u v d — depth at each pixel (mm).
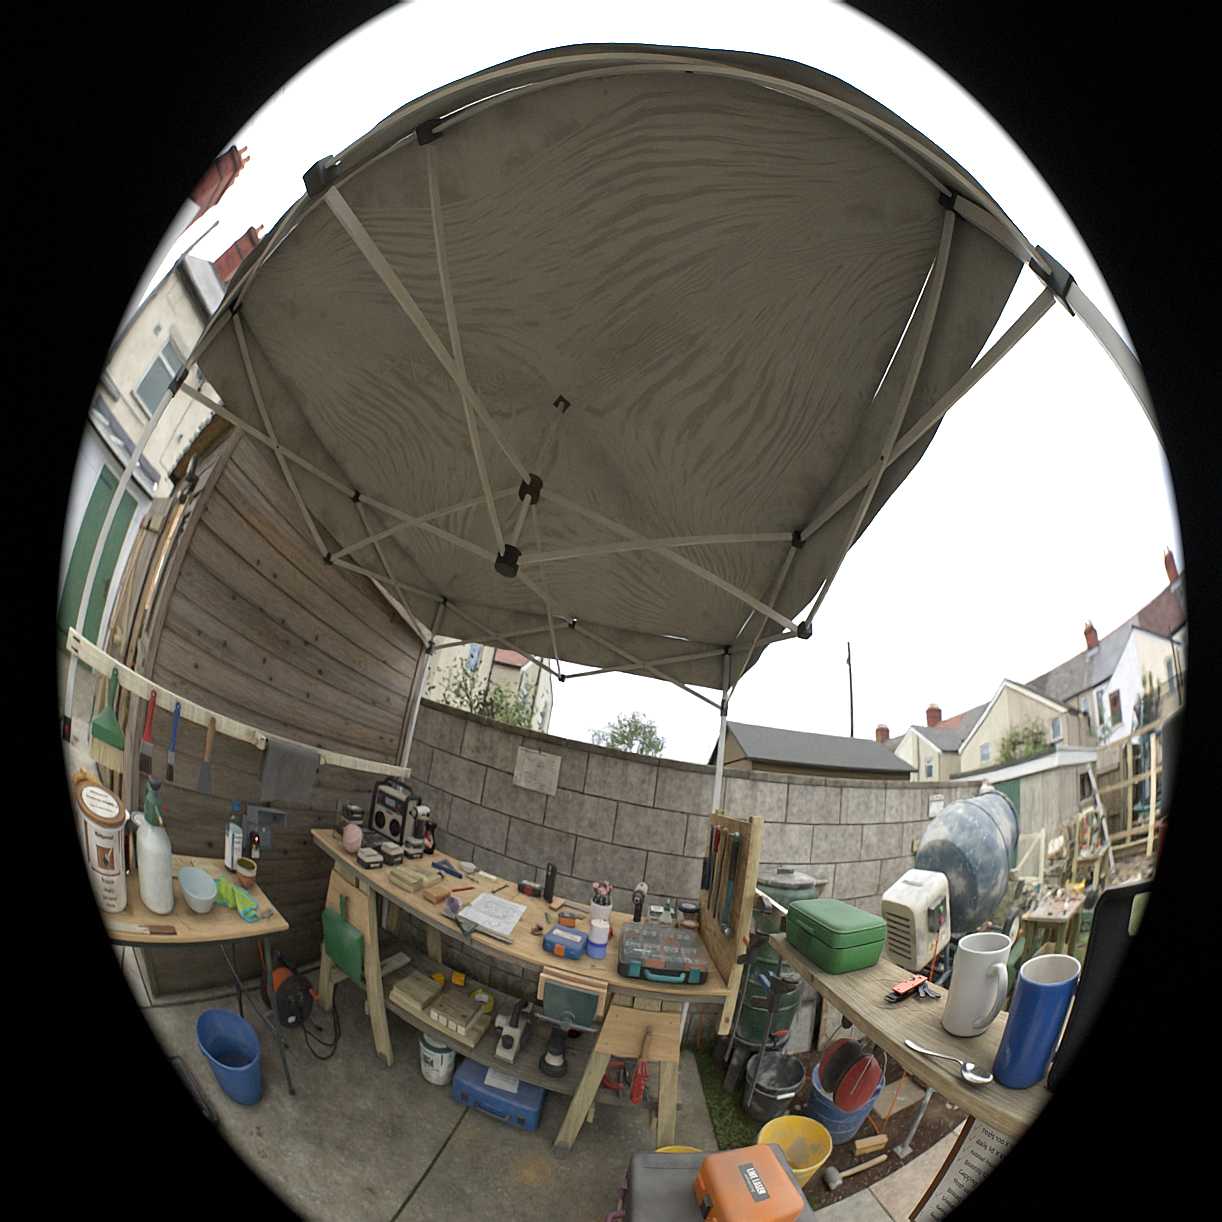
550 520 1594
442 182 313
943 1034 127
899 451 475
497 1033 932
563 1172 499
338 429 912
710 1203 187
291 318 478
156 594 385
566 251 533
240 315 314
